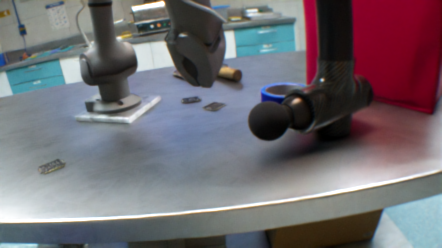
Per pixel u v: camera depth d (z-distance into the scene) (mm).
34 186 424
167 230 311
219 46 439
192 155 406
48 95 979
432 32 275
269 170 327
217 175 347
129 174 398
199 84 493
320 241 867
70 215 340
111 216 323
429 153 249
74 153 501
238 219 289
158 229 313
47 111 791
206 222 298
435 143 259
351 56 302
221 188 321
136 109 607
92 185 393
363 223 797
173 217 302
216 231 301
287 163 330
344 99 319
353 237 830
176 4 372
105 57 581
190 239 1003
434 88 301
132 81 901
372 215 776
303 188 280
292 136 385
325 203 262
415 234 913
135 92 775
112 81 604
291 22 2063
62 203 368
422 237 880
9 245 1648
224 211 288
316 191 269
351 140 332
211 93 638
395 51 345
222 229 299
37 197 393
